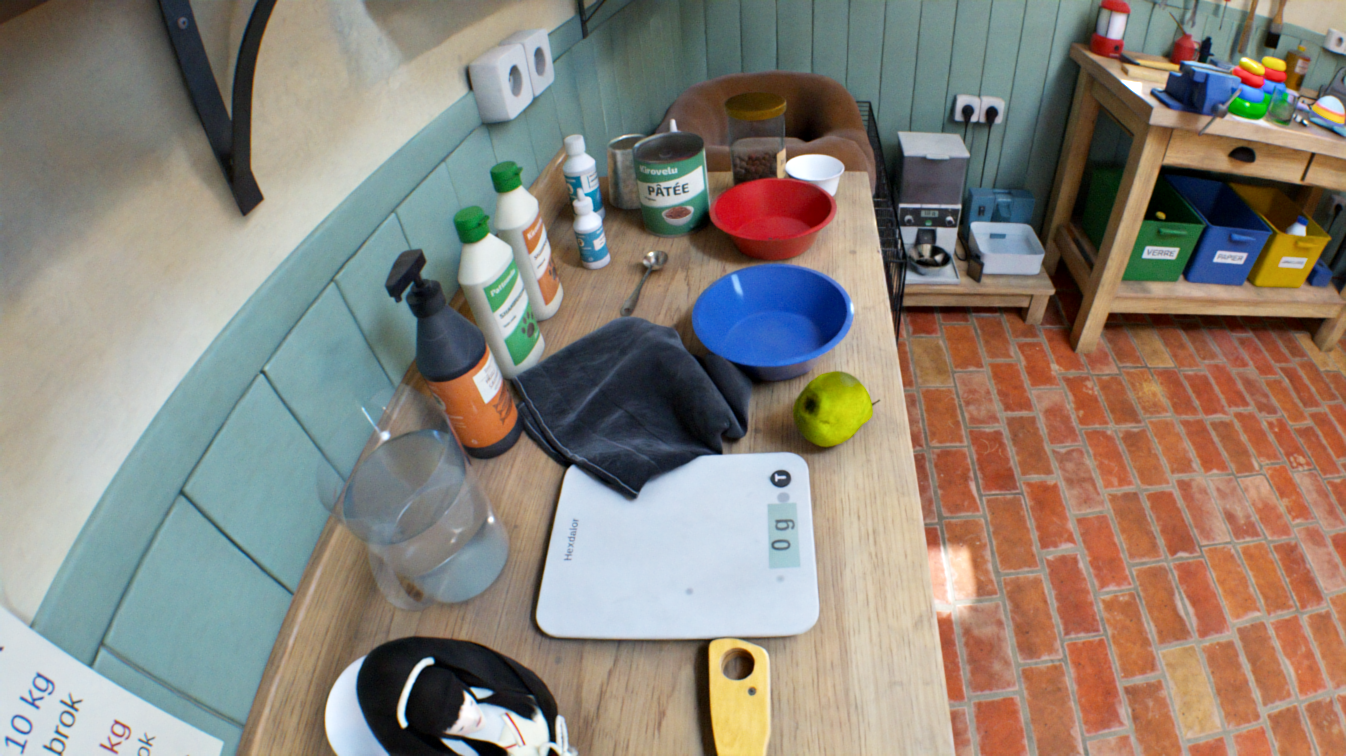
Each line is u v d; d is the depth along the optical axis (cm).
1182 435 172.2
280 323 34.6
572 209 83.3
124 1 17.0
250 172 29.9
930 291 194.9
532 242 62.2
